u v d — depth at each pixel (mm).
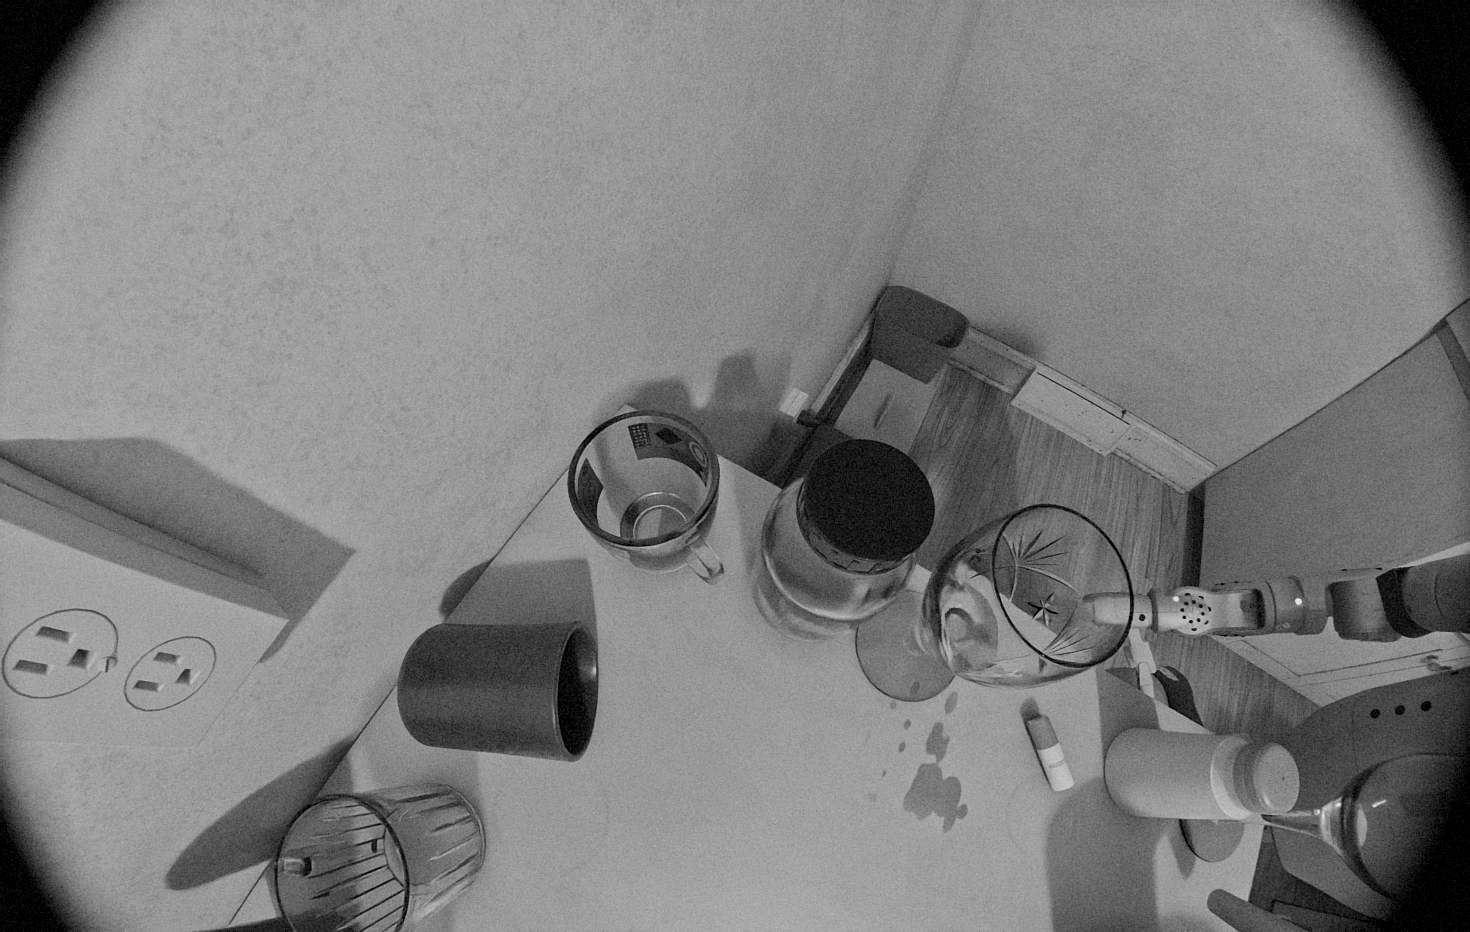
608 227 268
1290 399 952
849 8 352
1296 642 854
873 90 513
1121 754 251
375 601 243
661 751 271
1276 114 586
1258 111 605
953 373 1590
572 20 166
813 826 251
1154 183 841
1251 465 1112
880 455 193
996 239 1194
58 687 81
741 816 254
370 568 230
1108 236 999
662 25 207
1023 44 786
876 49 452
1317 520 812
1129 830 239
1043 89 836
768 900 232
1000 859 238
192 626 119
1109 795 251
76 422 88
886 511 182
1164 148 774
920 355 1360
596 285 288
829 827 251
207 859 178
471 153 168
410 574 261
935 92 793
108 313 87
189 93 79
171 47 69
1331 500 789
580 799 256
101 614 90
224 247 108
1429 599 215
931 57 650
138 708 106
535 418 303
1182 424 1236
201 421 125
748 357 629
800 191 490
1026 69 823
